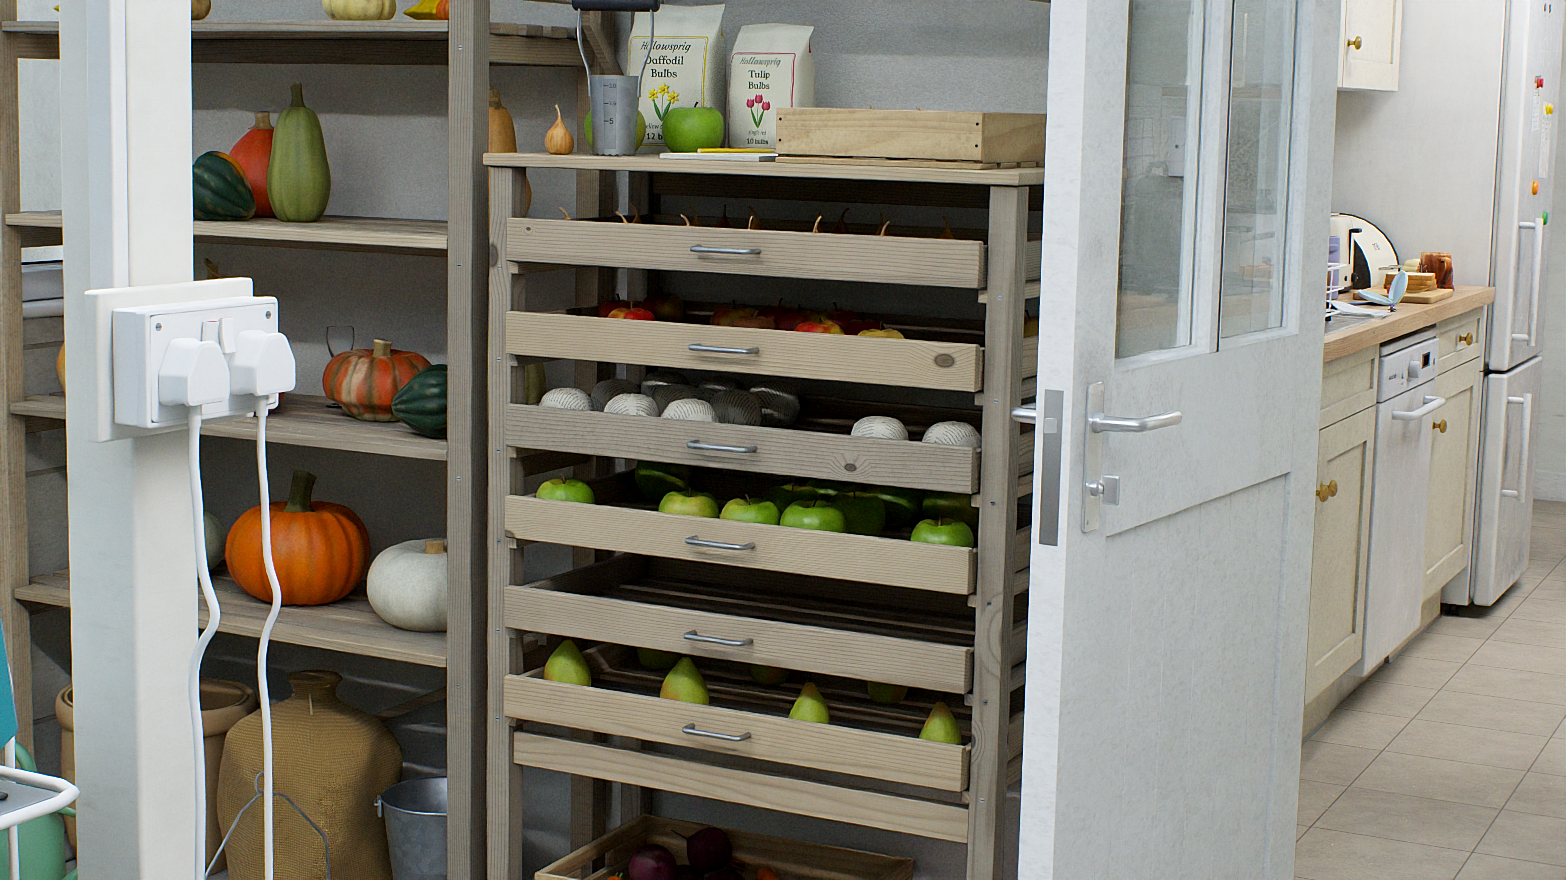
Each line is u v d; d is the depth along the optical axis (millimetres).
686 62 3467
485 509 3483
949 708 3463
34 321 4010
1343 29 5565
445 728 4041
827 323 3182
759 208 3639
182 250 1730
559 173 3803
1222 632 3025
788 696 3524
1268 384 3064
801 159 3110
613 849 3663
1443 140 6131
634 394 3320
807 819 3724
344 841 3773
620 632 3290
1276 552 3175
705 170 3153
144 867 1748
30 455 4028
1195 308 2865
